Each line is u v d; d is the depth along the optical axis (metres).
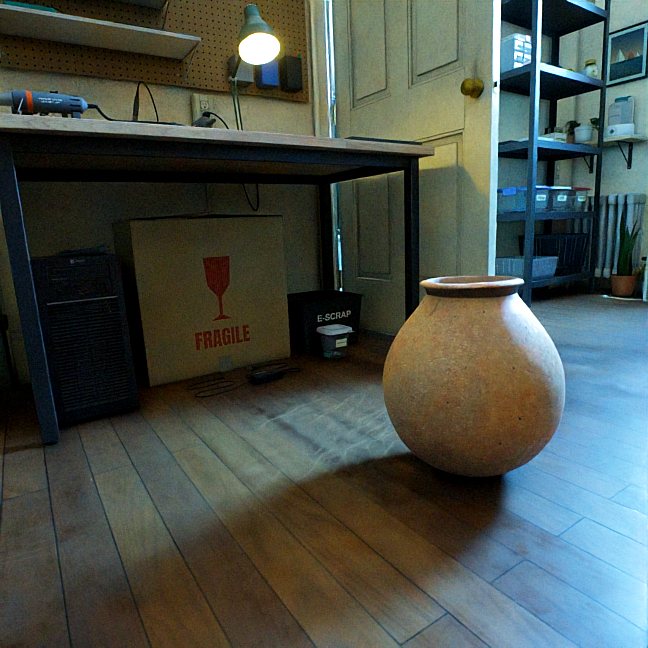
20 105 0.989
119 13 1.666
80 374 1.274
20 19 1.399
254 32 1.482
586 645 0.543
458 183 1.727
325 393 1.448
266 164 1.719
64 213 1.687
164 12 1.748
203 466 1.022
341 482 0.933
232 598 0.644
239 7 1.900
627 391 1.344
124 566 0.715
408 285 1.774
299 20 2.054
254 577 0.683
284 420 1.254
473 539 0.744
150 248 1.509
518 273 2.970
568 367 1.591
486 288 0.808
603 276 3.154
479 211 1.655
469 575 0.666
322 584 0.663
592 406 1.249
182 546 0.758
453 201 1.751
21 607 0.638
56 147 1.077
